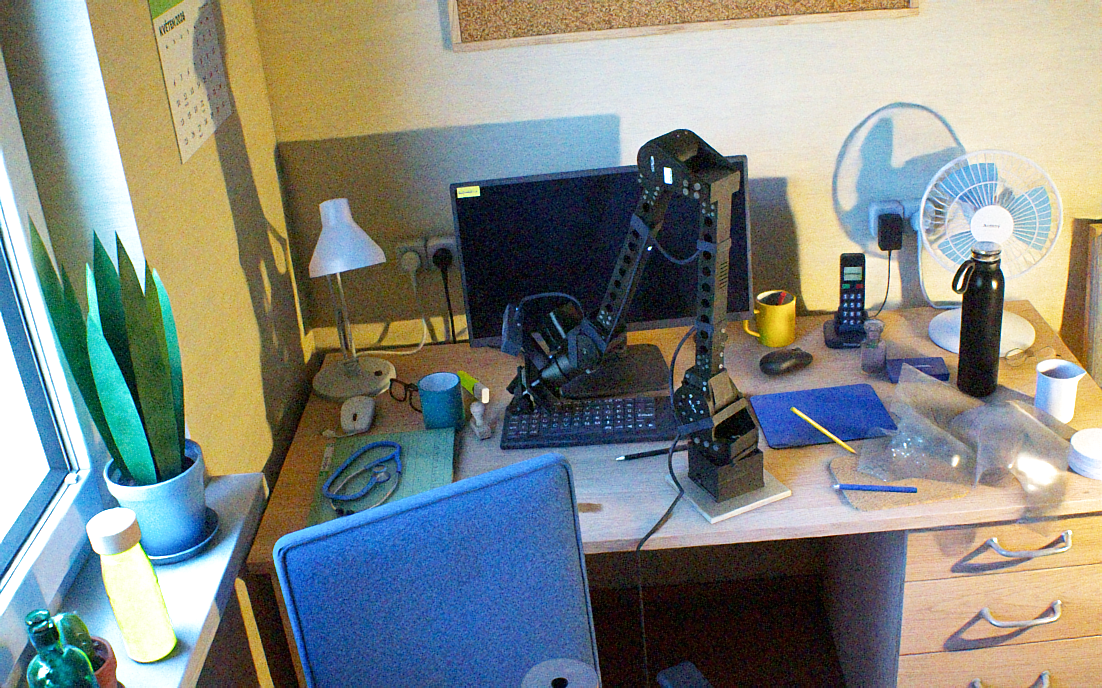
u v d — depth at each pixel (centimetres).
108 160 159.2
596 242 223.3
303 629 159.5
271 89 235.4
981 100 233.9
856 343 235.9
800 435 209.0
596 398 228.8
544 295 205.7
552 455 168.2
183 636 150.6
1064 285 251.6
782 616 281.0
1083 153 238.2
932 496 188.4
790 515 188.6
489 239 222.4
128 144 162.3
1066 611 198.4
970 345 210.8
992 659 203.3
